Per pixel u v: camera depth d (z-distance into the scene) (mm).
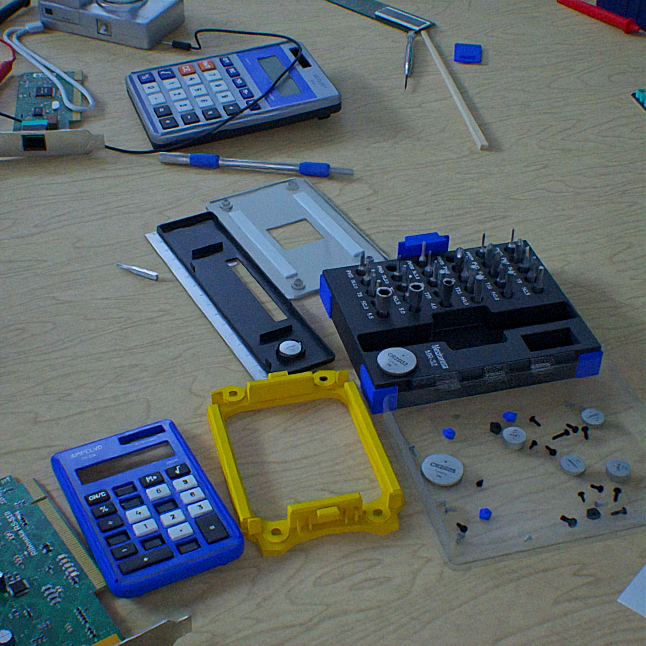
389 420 605
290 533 540
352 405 605
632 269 711
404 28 964
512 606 514
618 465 572
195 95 835
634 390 626
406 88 888
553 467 581
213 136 810
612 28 976
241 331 656
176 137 801
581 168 802
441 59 927
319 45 943
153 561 517
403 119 851
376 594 518
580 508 560
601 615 511
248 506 546
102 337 653
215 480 570
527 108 866
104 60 916
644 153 819
